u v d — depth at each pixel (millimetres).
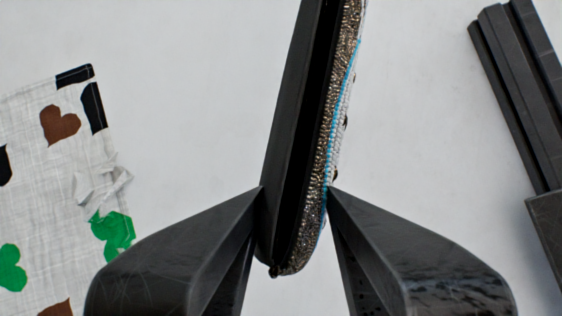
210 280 82
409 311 67
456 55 364
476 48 359
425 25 371
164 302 70
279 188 124
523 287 334
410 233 93
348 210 112
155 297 70
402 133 361
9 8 425
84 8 414
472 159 351
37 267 384
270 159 145
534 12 321
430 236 90
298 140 237
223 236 93
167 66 395
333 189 136
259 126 377
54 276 380
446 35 367
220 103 384
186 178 379
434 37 368
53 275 381
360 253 98
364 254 94
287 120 135
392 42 372
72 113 400
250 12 392
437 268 75
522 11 322
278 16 388
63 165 394
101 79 402
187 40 396
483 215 344
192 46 395
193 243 89
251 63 386
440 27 369
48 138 399
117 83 399
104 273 74
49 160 395
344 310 348
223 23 394
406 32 372
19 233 390
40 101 405
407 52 370
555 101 312
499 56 326
